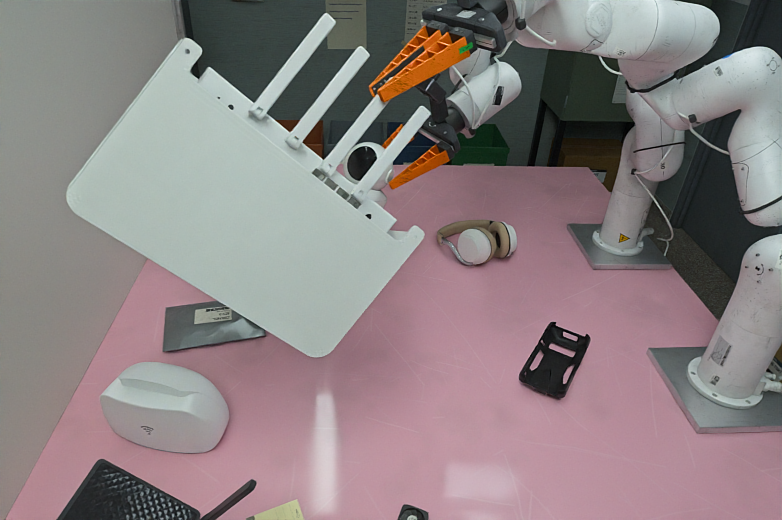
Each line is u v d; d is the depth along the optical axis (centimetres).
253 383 99.5
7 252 77.3
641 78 89.6
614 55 80.0
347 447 89.1
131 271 120.8
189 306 113.2
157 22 137.4
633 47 77.9
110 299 110.2
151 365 85.3
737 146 88.8
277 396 97.3
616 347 112.0
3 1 76.5
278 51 299.4
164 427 82.8
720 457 90.9
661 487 85.7
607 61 273.2
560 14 66.9
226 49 297.0
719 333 96.6
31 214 83.1
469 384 101.7
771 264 84.3
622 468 88.2
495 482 85.1
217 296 62.8
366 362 105.2
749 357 93.1
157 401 81.7
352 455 87.9
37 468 83.5
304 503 80.7
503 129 333.4
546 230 149.9
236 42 295.4
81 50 98.6
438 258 136.1
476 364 106.1
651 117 113.5
